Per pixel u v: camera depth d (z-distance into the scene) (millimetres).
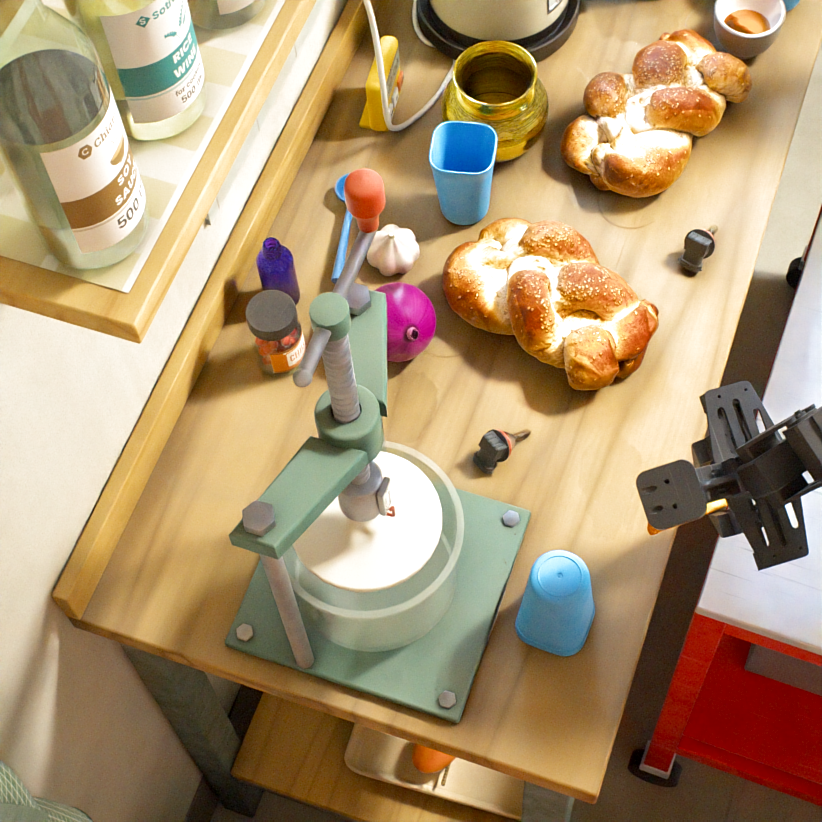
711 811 2016
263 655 1305
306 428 1424
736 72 1534
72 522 1311
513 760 1259
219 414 1436
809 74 1605
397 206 1546
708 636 1510
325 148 1588
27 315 1120
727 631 1485
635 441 1400
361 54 1650
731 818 2010
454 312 1479
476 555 1341
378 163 1575
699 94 1510
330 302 951
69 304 833
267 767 1843
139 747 1667
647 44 1636
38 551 1259
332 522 1228
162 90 846
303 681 1302
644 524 1358
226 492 1395
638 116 1518
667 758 1900
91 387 1269
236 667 1311
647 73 1528
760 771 1834
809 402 1563
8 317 1092
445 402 1430
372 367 1099
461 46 1617
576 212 1531
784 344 1598
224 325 1485
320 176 1570
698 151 1561
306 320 1483
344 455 1065
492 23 1581
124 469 1356
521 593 1332
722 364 1436
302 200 1556
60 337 1185
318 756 1846
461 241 1521
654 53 1535
